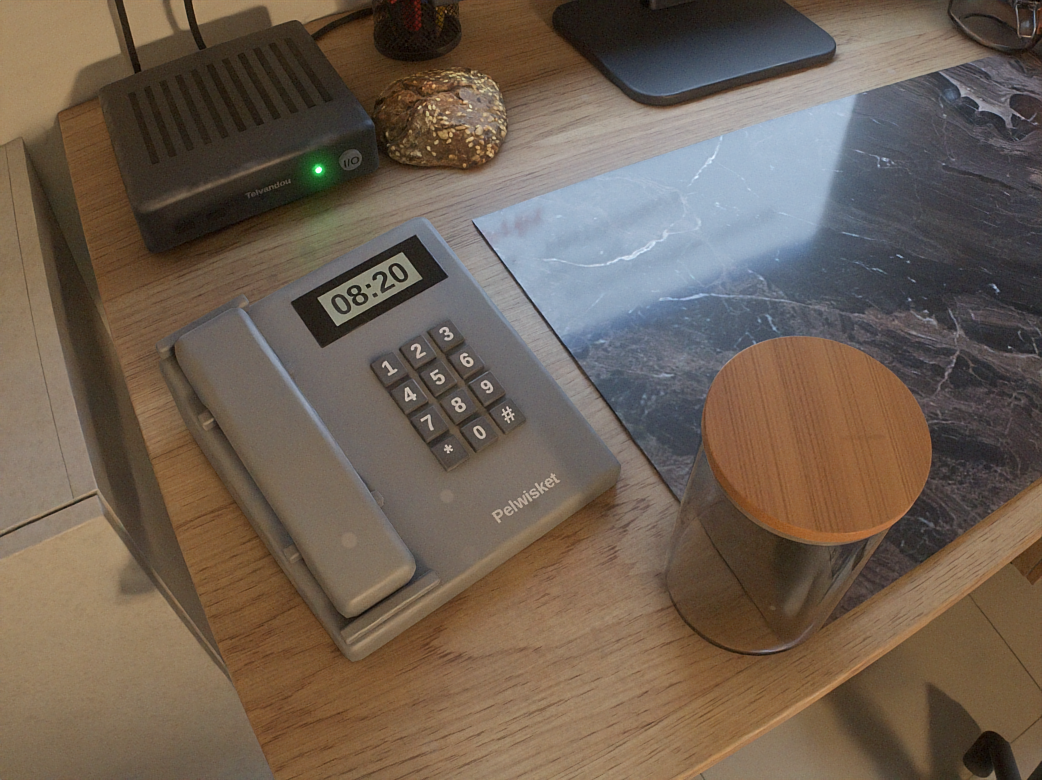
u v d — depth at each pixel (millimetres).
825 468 381
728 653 486
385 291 550
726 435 390
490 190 702
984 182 730
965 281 656
